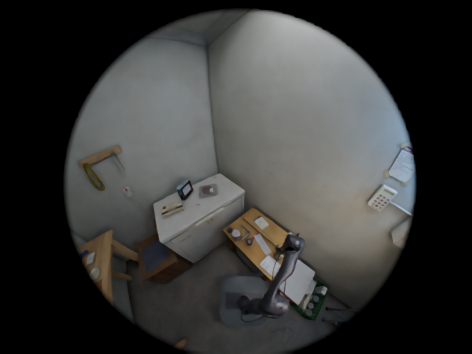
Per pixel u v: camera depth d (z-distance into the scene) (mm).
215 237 1157
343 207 465
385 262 272
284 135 595
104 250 423
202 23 340
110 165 585
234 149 1052
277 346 400
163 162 961
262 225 995
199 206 920
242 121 799
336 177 451
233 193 1074
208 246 1146
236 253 1287
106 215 660
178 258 861
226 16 296
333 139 393
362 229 391
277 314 240
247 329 564
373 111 208
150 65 443
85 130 337
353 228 438
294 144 572
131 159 713
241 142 926
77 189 396
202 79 788
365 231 377
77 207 413
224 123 984
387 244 269
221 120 998
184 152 1084
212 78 788
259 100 595
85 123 318
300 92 399
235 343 451
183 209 872
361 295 406
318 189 563
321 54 228
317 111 390
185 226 743
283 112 526
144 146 756
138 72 419
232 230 943
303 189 650
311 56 260
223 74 676
